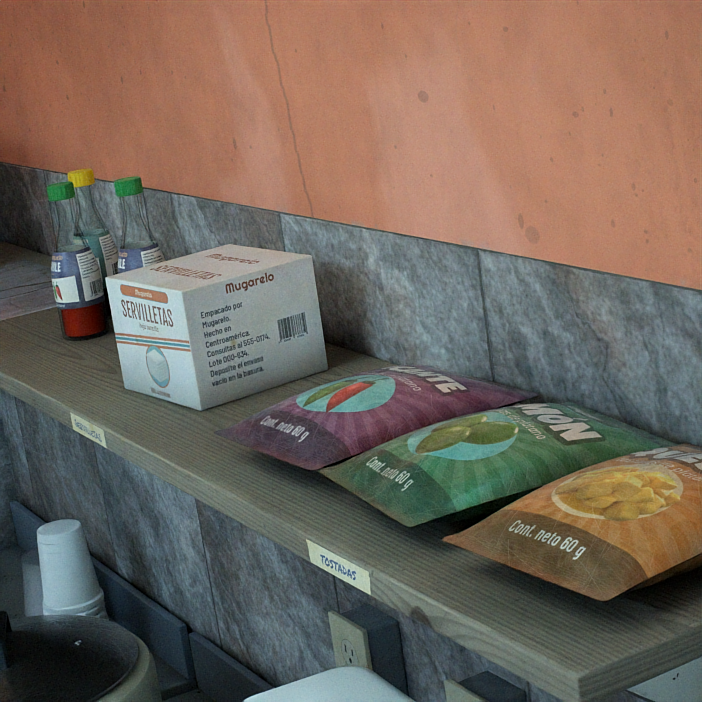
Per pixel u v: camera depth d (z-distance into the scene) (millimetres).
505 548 986
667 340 1184
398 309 1515
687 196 1125
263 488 1240
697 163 1108
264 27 1606
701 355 1154
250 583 1995
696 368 1163
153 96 1887
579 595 975
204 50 1738
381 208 1496
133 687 1770
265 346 1492
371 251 1532
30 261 2298
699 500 966
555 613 956
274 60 1605
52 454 2585
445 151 1379
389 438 1223
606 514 966
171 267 1543
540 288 1308
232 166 1748
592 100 1190
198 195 1844
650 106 1135
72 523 2214
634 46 1134
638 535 942
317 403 1264
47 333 1848
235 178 1749
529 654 913
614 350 1243
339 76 1502
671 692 1094
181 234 1913
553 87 1227
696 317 1149
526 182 1288
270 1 1582
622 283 1214
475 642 963
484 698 1478
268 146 1663
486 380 1344
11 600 2591
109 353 1717
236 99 1700
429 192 1417
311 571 1829
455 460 1103
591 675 881
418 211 1441
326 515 1166
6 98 2356
